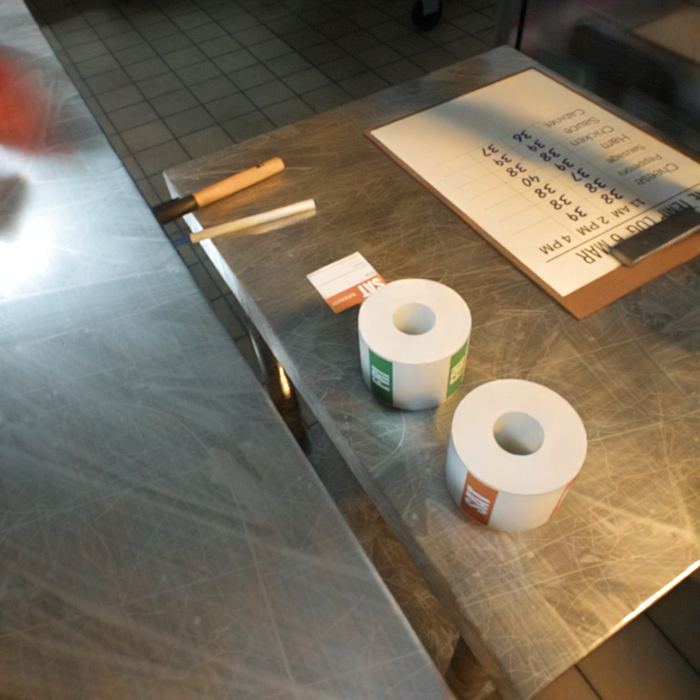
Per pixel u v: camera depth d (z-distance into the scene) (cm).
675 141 55.4
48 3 274.5
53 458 23.4
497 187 52.0
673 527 32.9
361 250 48.4
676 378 39.0
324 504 21.6
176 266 30.0
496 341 41.8
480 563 32.2
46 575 20.5
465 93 62.2
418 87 64.1
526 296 44.3
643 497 34.1
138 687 18.2
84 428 24.2
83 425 24.3
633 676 92.8
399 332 36.0
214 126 200.0
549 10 68.3
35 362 26.6
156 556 20.7
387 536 88.5
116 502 22.1
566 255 46.2
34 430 24.3
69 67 233.0
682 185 50.8
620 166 52.9
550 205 50.1
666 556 31.9
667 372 39.3
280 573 20.1
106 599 19.9
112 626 19.4
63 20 261.6
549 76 63.4
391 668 18.2
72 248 31.3
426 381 36.0
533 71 64.2
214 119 202.8
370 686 17.9
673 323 41.9
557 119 58.1
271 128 197.3
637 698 90.9
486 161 54.5
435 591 34.5
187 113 206.3
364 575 19.9
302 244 49.3
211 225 51.5
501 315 43.2
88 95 218.2
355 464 38.4
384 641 18.6
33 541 21.3
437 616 81.1
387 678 18.0
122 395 25.2
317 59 225.7
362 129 59.6
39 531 21.6
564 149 55.0
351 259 47.8
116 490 22.4
